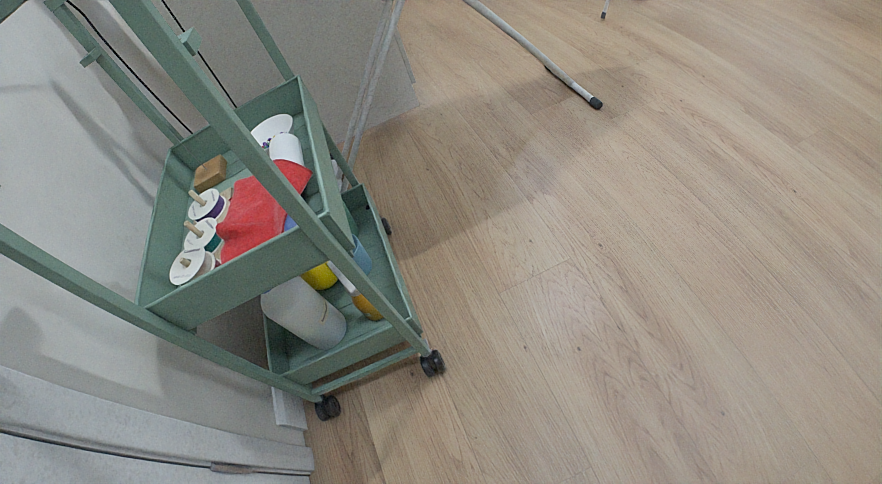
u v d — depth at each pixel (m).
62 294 0.369
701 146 0.914
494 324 0.806
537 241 0.892
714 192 0.829
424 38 1.642
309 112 0.567
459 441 0.689
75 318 0.375
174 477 0.410
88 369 0.364
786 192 0.769
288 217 0.464
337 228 0.424
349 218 0.832
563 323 0.765
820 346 0.576
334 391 0.813
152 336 0.493
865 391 0.504
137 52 0.728
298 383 0.690
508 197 0.989
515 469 0.635
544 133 1.088
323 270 0.753
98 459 0.324
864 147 0.760
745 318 0.655
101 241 0.465
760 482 0.498
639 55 1.195
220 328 0.673
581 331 0.745
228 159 0.666
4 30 0.371
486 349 0.780
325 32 1.020
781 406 0.549
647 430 0.607
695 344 0.662
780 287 0.662
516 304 0.818
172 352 0.520
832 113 0.848
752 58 1.054
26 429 0.262
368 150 1.260
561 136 1.064
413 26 1.754
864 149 0.757
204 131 0.635
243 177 0.614
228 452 0.515
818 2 1.152
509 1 1.669
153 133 0.698
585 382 0.688
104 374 0.383
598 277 0.799
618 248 0.823
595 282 0.795
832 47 0.991
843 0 1.125
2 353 0.270
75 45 0.522
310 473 0.717
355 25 1.036
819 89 0.908
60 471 0.277
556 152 1.034
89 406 0.333
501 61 1.367
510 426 0.681
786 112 0.896
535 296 0.816
